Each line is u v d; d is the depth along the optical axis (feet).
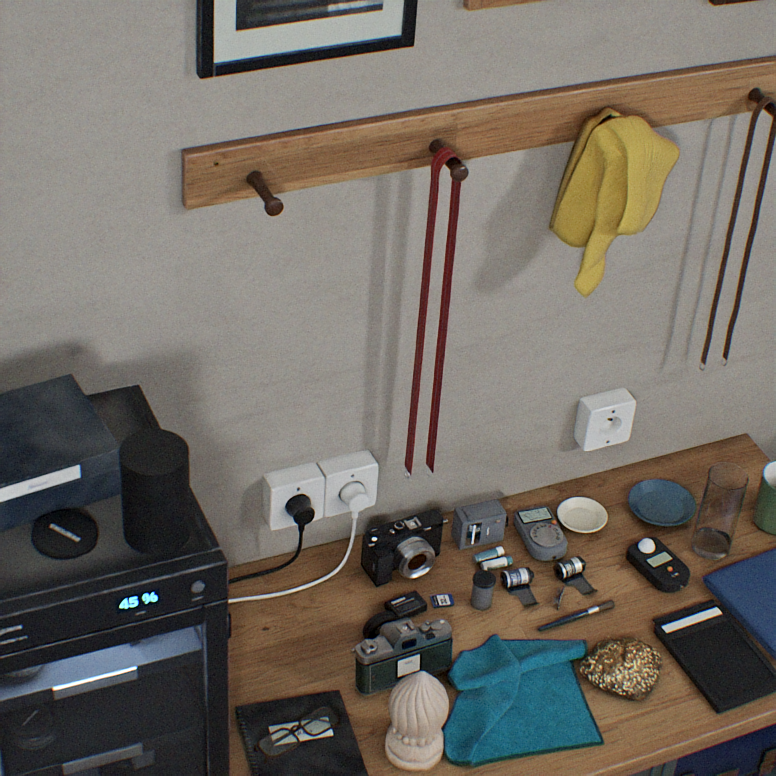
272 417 7.917
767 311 8.921
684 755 8.455
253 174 6.949
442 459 8.565
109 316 7.180
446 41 7.040
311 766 7.405
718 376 9.072
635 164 7.371
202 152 6.806
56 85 6.412
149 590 6.043
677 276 8.471
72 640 6.039
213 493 8.054
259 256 7.320
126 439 6.012
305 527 8.454
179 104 6.695
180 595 6.126
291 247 7.363
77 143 6.607
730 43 7.685
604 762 7.563
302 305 7.585
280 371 7.766
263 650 7.976
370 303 7.743
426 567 8.388
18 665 6.003
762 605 8.322
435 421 8.076
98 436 6.260
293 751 7.465
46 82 6.386
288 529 8.412
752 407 9.357
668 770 7.901
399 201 7.455
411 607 8.186
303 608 8.208
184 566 6.085
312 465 8.179
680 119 7.752
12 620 5.857
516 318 8.183
